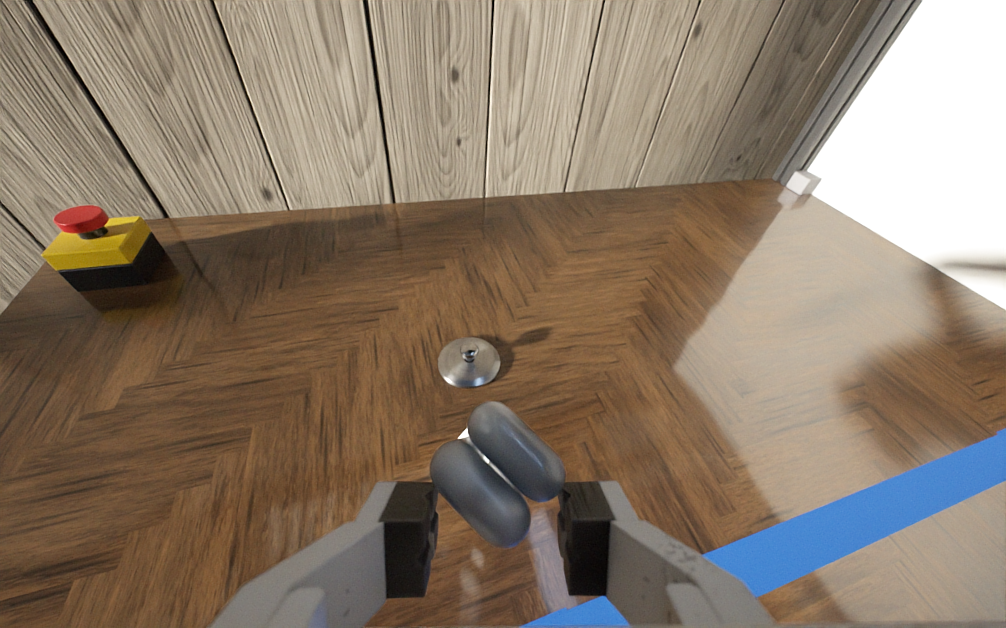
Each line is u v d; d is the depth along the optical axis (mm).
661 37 682
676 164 898
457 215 618
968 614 287
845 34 791
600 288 520
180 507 287
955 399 438
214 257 490
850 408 415
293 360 390
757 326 495
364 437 339
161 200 624
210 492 296
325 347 405
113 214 616
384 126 649
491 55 627
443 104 652
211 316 421
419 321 445
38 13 451
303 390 367
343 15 529
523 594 269
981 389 454
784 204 766
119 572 256
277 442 329
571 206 676
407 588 79
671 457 354
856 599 287
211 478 303
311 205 703
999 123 556
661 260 582
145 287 442
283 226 552
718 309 512
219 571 262
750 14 701
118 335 391
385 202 743
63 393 342
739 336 479
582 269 547
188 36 499
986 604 292
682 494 330
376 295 469
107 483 294
